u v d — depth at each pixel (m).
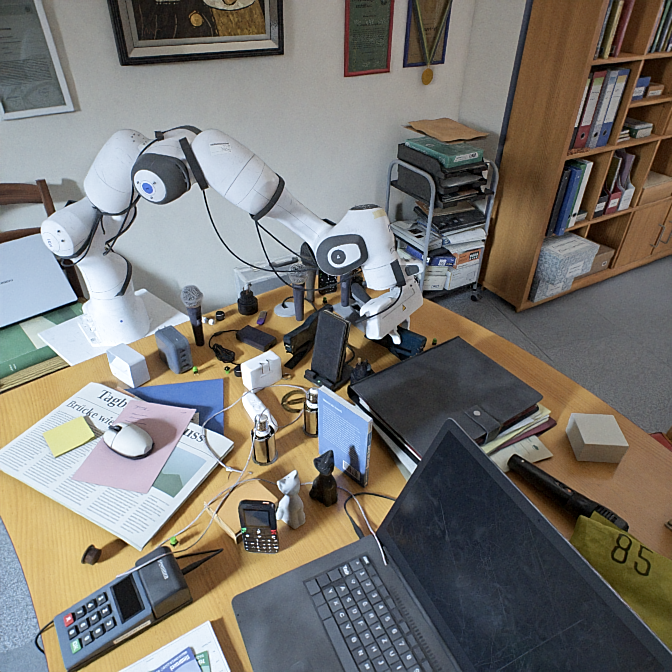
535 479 0.922
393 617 0.740
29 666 1.363
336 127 2.331
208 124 2.040
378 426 1.015
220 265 2.399
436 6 2.258
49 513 0.889
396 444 0.979
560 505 0.892
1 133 1.717
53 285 1.799
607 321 2.705
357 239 1.085
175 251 2.250
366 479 0.929
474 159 2.302
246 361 1.127
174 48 1.812
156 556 0.769
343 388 1.157
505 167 2.512
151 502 0.885
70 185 1.904
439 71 2.452
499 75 2.359
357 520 0.886
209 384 1.152
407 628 0.727
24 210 1.870
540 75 2.203
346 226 1.094
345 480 0.953
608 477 0.966
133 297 1.401
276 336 1.312
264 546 0.817
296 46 2.055
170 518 0.884
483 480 0.694
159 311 1.556
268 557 0.829
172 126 1.976
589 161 2.399
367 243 1.099
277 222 2.434
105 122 1.855
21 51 1.625
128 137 1.064
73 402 1.080
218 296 2.483
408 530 0.791
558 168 2.263
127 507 0.876
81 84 1.759
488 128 2.505
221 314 1.359
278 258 2.502
